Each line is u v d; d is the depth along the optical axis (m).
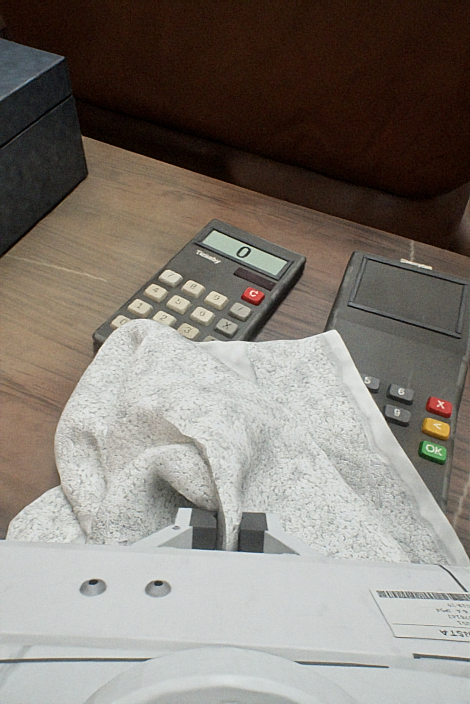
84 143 0.448
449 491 0.256
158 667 0.076
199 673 0.073
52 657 0.097
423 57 0.359
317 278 0.352
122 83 0.503
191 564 0.127
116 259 0.355
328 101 0.418
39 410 0.276
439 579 0.126
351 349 0.277
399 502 0.226
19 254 0.354
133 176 0.420
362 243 0.378
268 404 0.213
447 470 0.241
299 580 0.122
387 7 0.344
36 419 0.272
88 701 0.078
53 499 0.229
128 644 0.100
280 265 0.338
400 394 0.263
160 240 0.371
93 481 0.227
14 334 0.309
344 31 0.367
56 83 0.345
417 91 0.379
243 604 0.112
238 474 0.180
